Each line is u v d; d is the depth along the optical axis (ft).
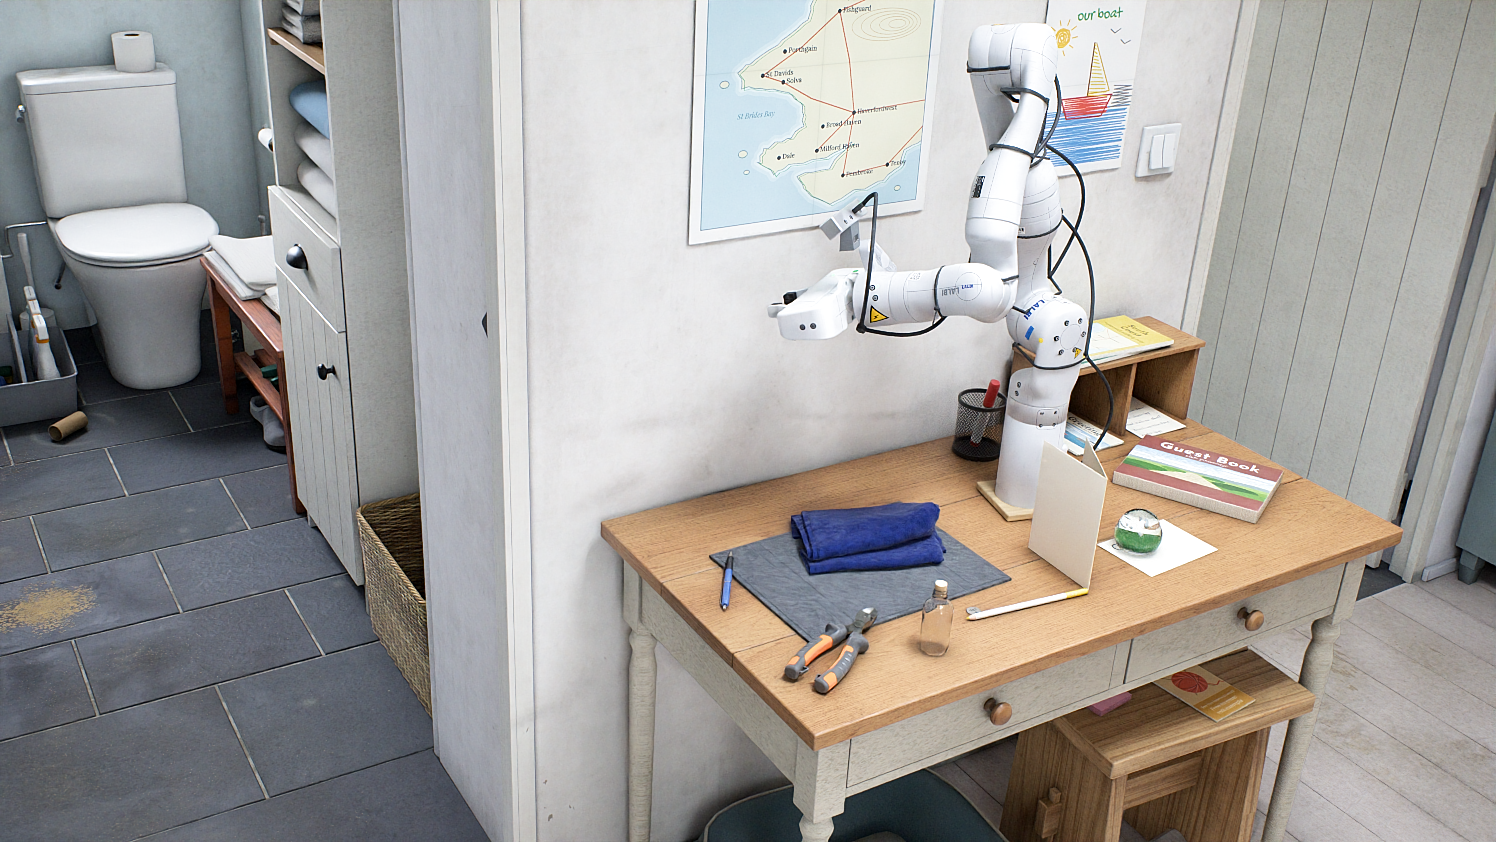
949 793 8.242
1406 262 11.142
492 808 8.523
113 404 13.697
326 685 9.958
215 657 10.189
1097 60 7.791
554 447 6.988
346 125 9.215
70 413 13.429
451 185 7.140
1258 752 7.977
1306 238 11.875
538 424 6.890
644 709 7.602
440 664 8.884
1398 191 11.086
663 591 6.750
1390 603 11.507
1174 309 8.943
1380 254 11.320
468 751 8.723
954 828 8.106
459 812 8.875
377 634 10.441
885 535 6.926
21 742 9.283
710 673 6.761
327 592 10.987
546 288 6.625
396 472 10.373
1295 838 9.003
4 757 9.147
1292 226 11.969
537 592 7.279
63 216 14.232
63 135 13.934
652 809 8.302
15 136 14.281
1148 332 8.357
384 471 10.320
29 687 9.793
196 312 13.980
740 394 7.448
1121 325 8.438
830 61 6.918
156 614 10.628
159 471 12.564
